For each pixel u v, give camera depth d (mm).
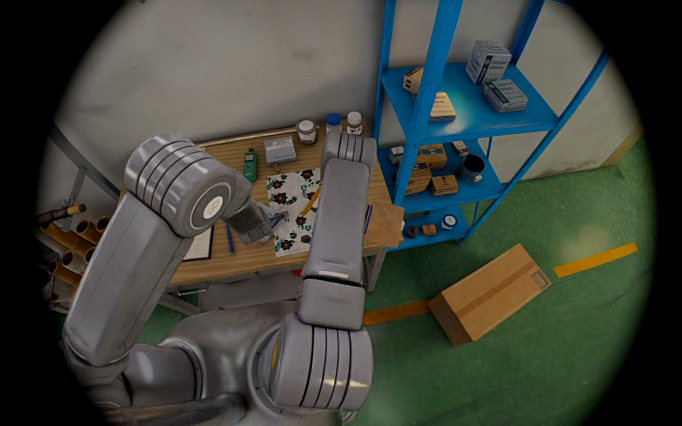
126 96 957
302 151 1191
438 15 569
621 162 2343
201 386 437
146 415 215
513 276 1517
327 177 429
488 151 1467
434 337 1649
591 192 2162
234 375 469
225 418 358
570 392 1460
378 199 1074
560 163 2088
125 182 273
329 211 398
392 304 1745
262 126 1251
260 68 1007
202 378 444
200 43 871
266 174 1133
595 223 2018
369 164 457
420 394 1500
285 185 1104
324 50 998
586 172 2266
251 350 472
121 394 313
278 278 1631
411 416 1447
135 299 282
